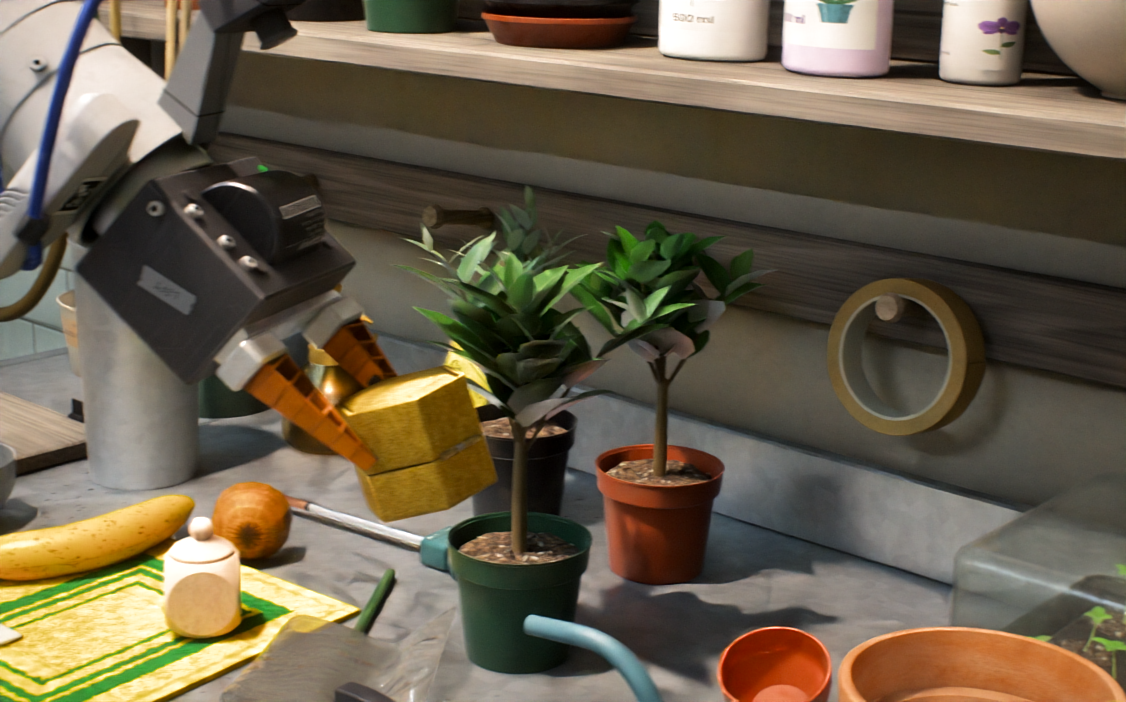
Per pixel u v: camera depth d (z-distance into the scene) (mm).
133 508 1207
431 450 704
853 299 1148
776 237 1235
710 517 1203
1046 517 1142
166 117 716
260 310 689
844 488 1245
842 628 1129
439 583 1186
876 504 1229
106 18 1417
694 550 1193
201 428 1507
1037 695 839
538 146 1429
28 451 1385
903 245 1215
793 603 1167
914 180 1200
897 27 1147
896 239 1218
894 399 1243
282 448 1460
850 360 1164
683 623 1131
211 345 692
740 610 1153
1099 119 869
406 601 1155
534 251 1292
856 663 817
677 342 1165
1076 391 1148
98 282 700
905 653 846
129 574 1178
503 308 1014
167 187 690
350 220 1539
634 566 1191
